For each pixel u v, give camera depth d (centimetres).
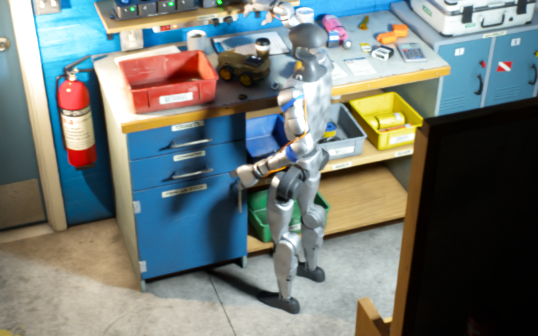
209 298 389.6
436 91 388.7
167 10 358.1
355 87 364.8
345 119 407.9
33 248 416.6
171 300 388.3
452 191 225.8
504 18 393.4
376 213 423.4
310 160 345.0
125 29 350.1
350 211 424.5
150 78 361.8
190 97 344.9
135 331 372.7
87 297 389.5
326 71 330.0
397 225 433.1
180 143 352.2
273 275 402.3
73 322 376.7
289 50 386.9
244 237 392.7
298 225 406.2
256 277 401.1
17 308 383.5
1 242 419.9
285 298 380.5
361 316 279.4
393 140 396.5
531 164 230.6
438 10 389.8
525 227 244.2
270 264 408.5
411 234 231.9
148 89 335.6
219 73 364.0
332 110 412.1
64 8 366.6
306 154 345.6
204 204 374.0
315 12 410.5
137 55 378.8
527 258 252.3
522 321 268.9
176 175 356.4
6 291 392.2
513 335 271.4
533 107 219.0
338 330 374.1
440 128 212.0
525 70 415.8
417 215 226.3
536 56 413.3
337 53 385.6
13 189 415.4
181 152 354.8
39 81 379.2
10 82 384.8
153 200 363.4
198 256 389.4
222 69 362.0
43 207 427.2
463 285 248.9
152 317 379.6
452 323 257.1
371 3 418.6
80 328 373.9
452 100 410.1
